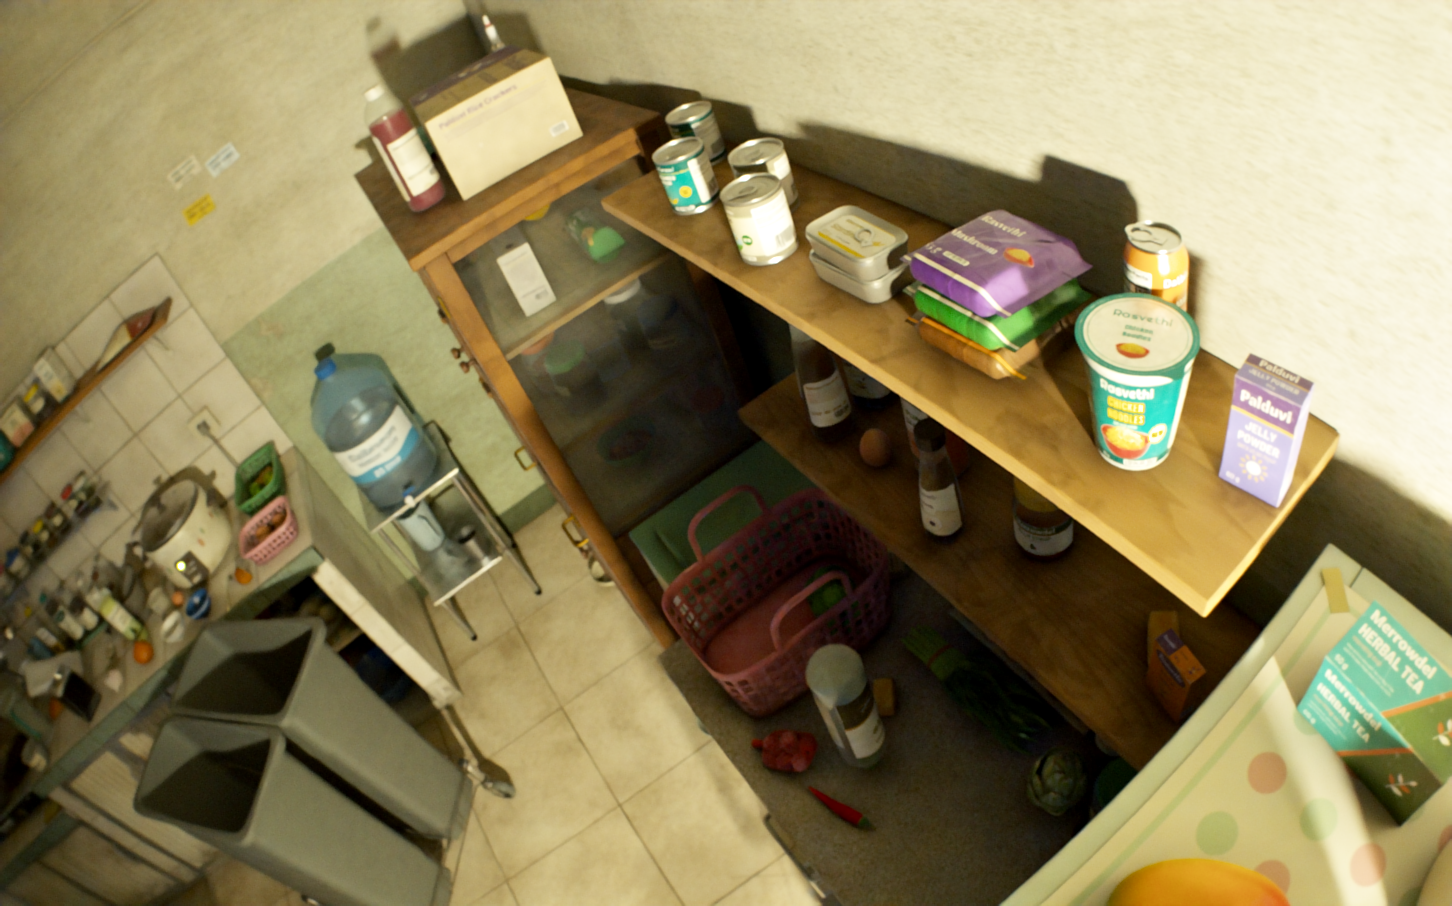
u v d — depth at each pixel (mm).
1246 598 747
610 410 1549
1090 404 564
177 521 1883
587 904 1944
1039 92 614
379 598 2280
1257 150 456
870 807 1132
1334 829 400
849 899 1045
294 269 2066
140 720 1839
